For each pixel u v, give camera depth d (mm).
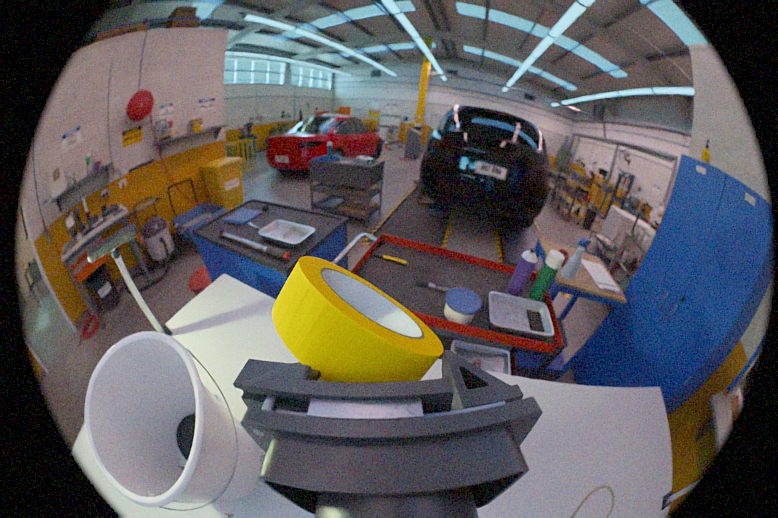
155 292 1546
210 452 146
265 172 5261
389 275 900
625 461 206
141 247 1578
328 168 2786
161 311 1396
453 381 106
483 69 8536
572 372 1372
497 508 226
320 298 102
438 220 3533
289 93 8393
